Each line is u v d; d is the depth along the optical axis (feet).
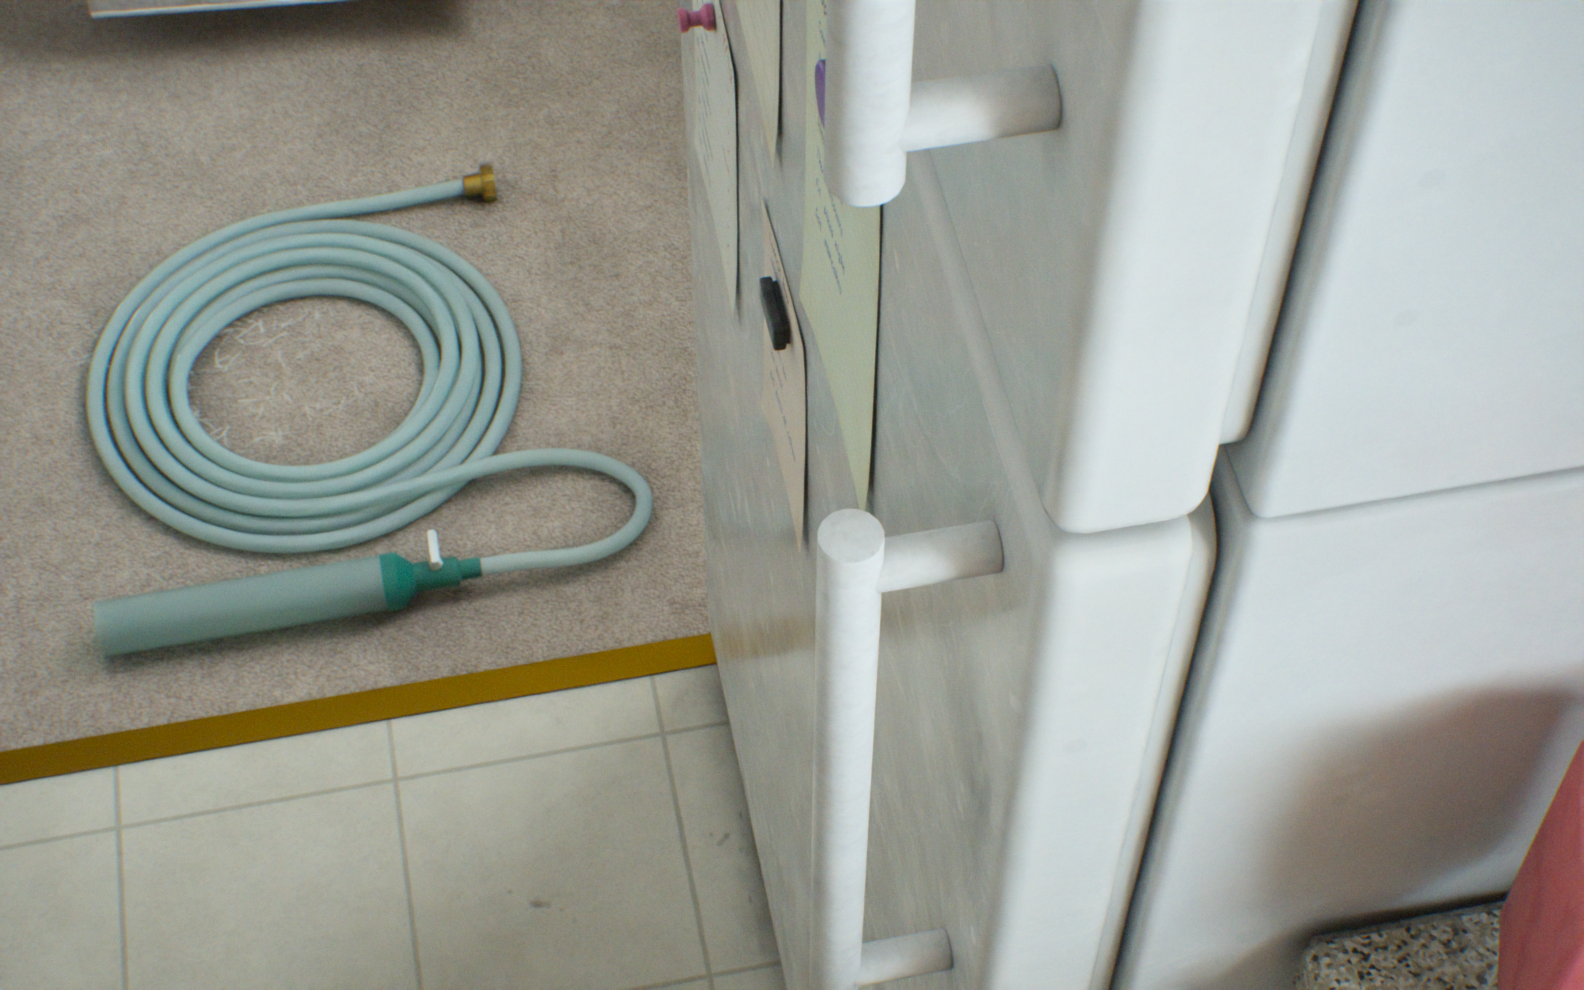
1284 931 3.261
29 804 6.716
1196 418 2.264
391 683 6.948
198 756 6.806
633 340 7.683
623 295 7.790
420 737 6.846
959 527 2.625
